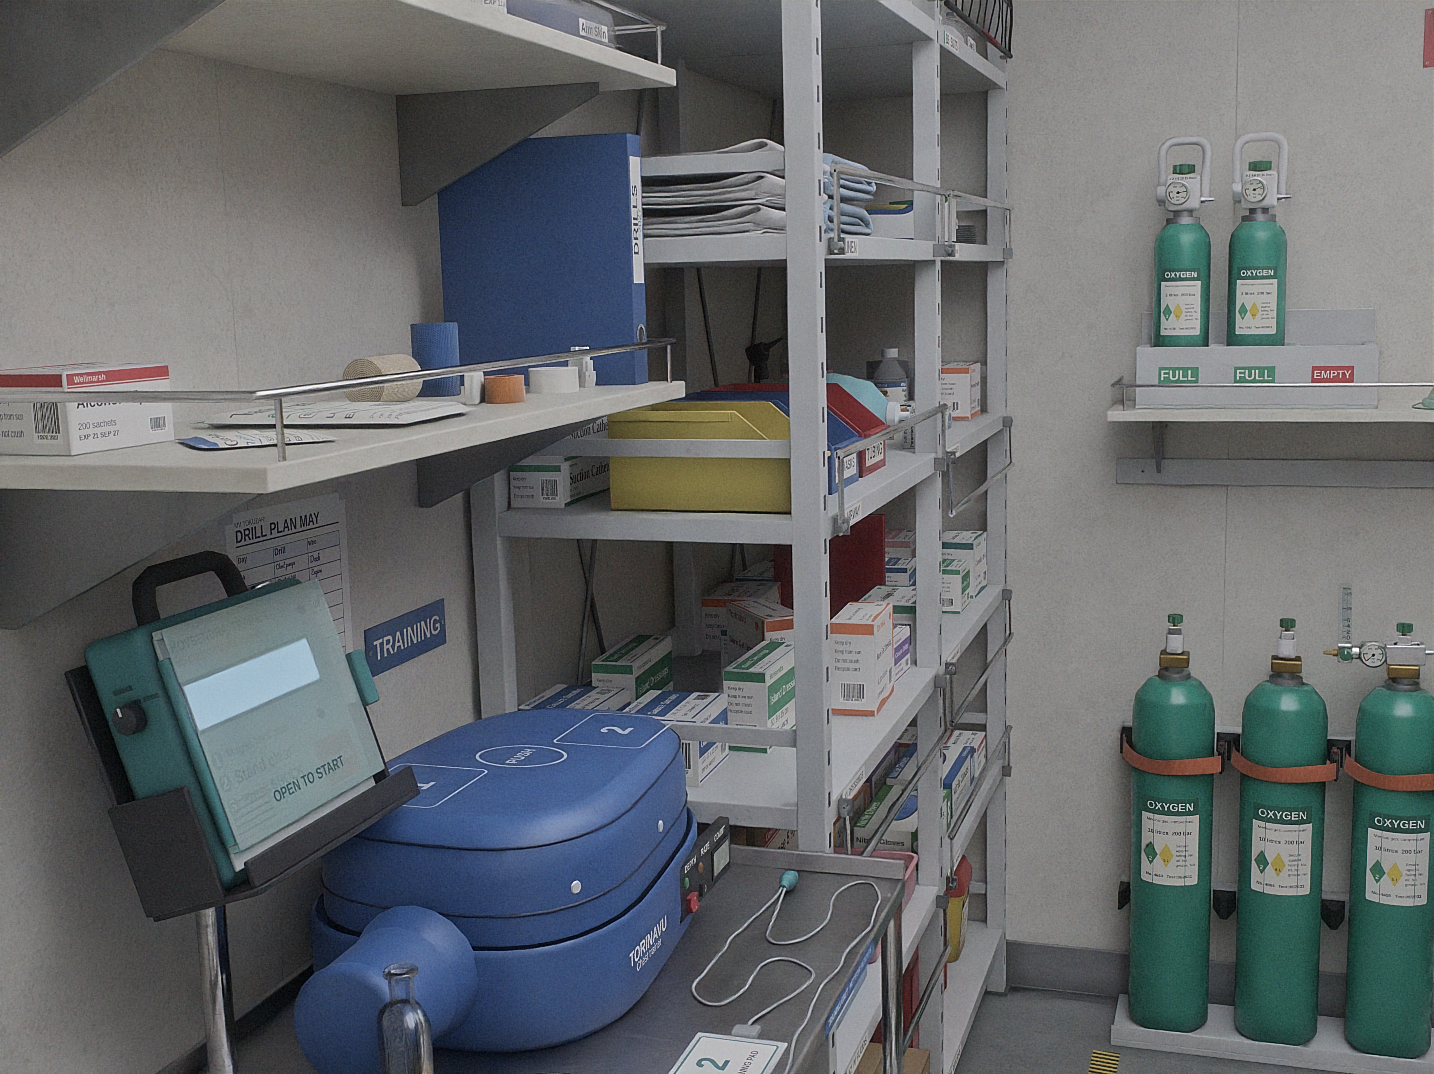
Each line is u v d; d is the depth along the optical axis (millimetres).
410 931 1385
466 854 1411
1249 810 3011
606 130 2360
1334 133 2924
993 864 3293
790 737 1884
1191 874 3048
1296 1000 3022
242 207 1519
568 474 1989
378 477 1769
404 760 1616
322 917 1504
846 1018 2141
